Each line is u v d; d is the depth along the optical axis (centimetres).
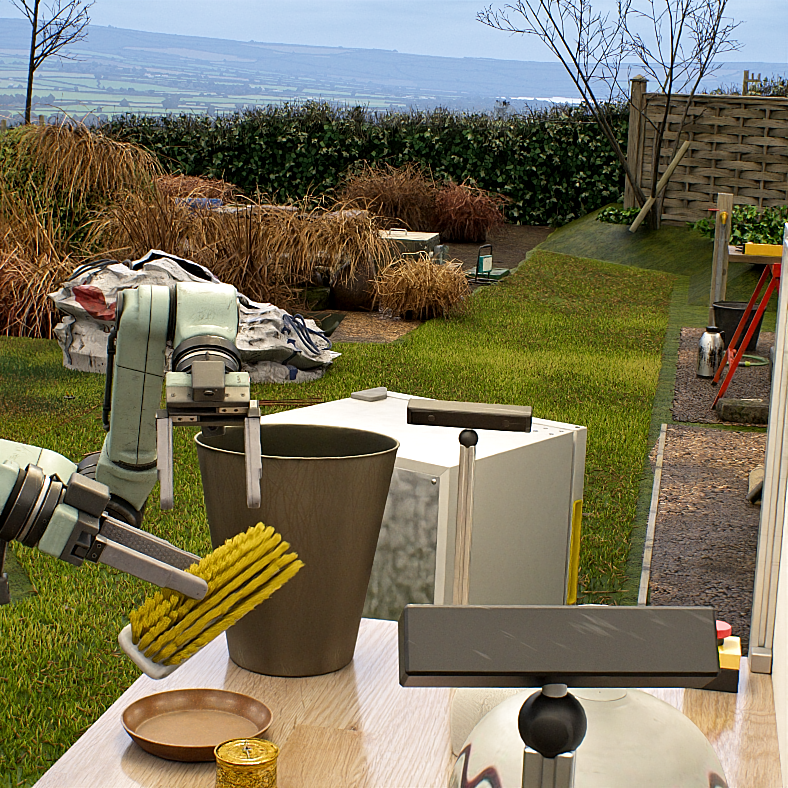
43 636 422.4
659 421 730.9
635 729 127.8
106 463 175.1
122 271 798.3
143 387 167.7
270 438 220.1
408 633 62.0
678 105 1403.6
